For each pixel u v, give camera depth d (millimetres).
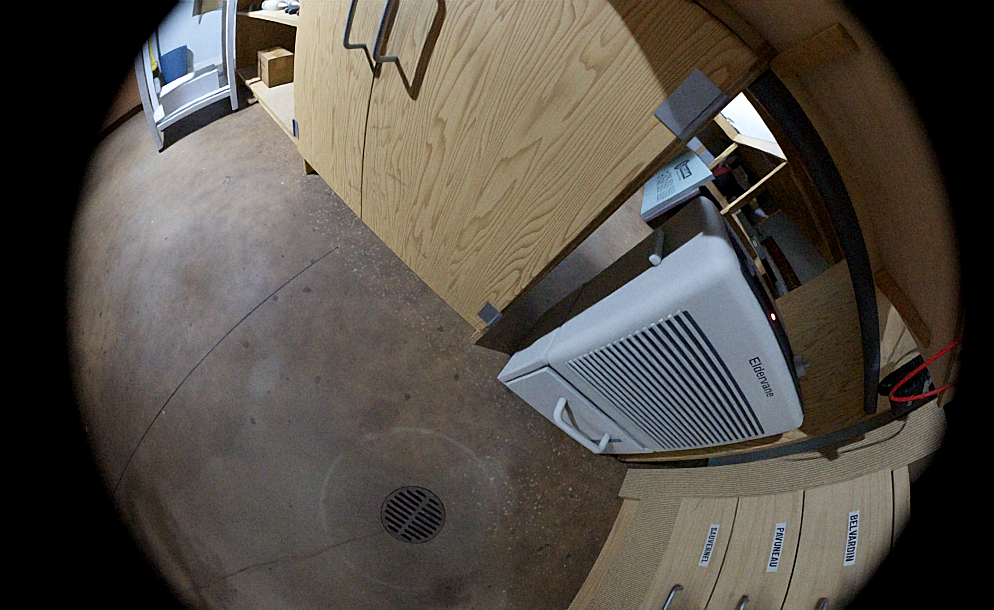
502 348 679
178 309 272
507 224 326
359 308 545
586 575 448
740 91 111
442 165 314
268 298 434
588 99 179
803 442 485
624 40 125
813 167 105
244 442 285
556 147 228
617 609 278
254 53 459
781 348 186
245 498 228
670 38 105
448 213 369
